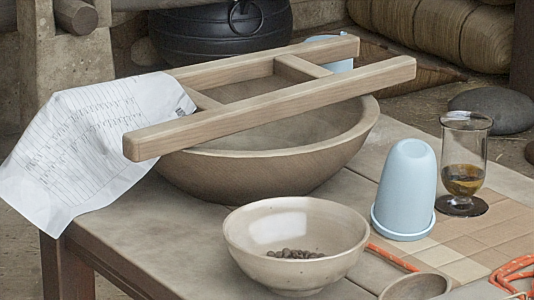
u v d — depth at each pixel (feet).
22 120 10.096
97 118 5.324
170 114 5.338
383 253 5.000
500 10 12.607
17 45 11.283
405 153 4.979
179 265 4.967
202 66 5.705
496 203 5.459
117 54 12.789
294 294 4.744
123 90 5.454
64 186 5.463
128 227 5.267
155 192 5.581
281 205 4.997
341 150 5.288
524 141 11.391
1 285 8.941
